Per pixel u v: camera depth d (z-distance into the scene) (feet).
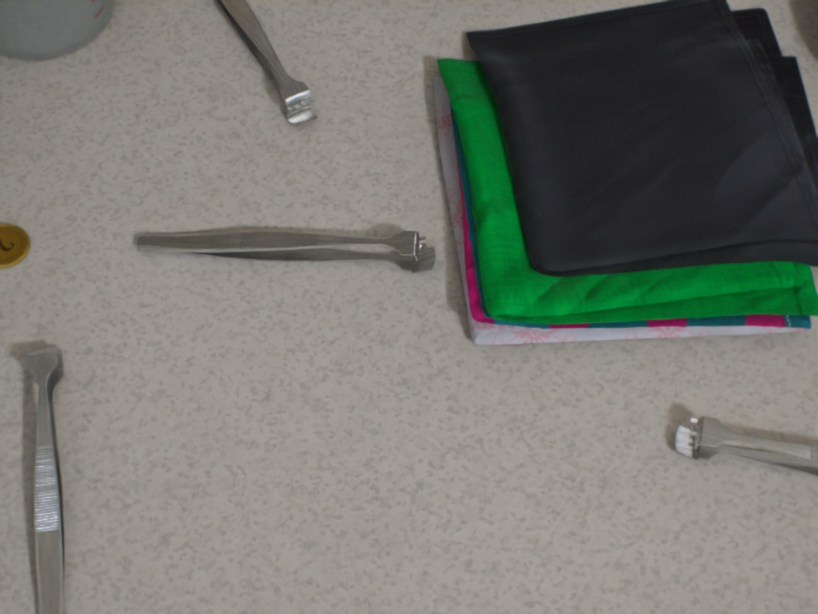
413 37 2.525
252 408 2.148
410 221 2.321
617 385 2.160
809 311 2.168
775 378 2.163
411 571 2.012
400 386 2.164
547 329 2.184
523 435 2.119
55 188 2.365
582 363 2.181
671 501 2.062
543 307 2.151
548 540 2.033
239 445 2.117
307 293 2.253
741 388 2.155
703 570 2.008
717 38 2.489
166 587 2.006
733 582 1.999
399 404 2.148
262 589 2.002
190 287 2.261
